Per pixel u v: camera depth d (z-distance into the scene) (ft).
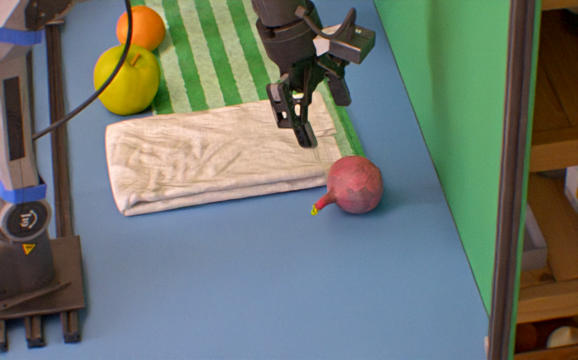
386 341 5.745
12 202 5.548
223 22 7.432
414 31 6.580
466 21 5.542
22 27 5.147
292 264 6.096
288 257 6.128
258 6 5.773
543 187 8.316
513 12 4.590
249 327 5.834
